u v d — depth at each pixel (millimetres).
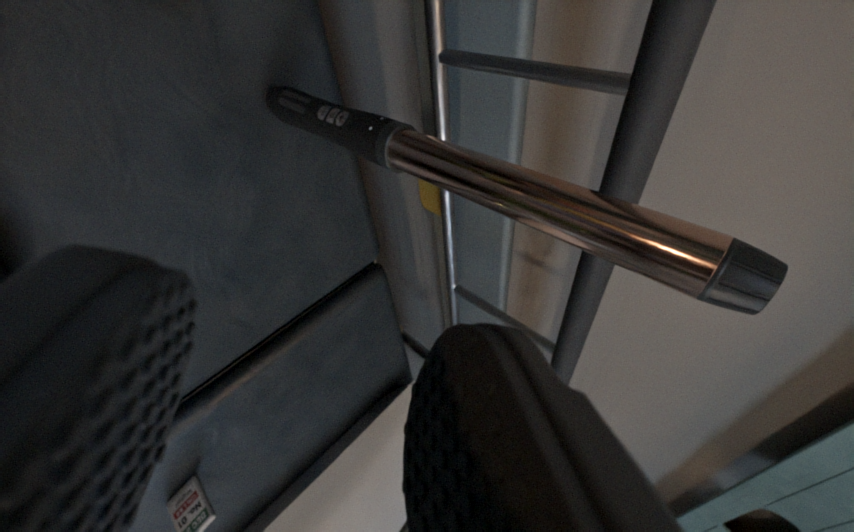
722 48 261
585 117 357
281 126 319
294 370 469
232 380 411
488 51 365
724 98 275
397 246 824
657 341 449
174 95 254
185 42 246
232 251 336
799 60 238
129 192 259
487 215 507
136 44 229
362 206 434
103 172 243
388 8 457
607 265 311
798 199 277
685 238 120
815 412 359
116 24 218
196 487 406
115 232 263
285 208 357
